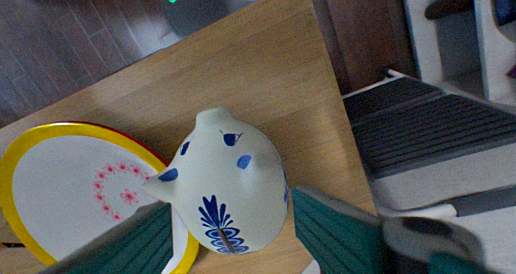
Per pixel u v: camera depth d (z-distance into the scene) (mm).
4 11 1157
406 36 996
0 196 217
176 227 245
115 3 1084
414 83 759
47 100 1300
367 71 1061
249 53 195
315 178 228
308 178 229
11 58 1237
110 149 224
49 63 1223
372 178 493
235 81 205
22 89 1293
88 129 183
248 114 214
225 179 133
